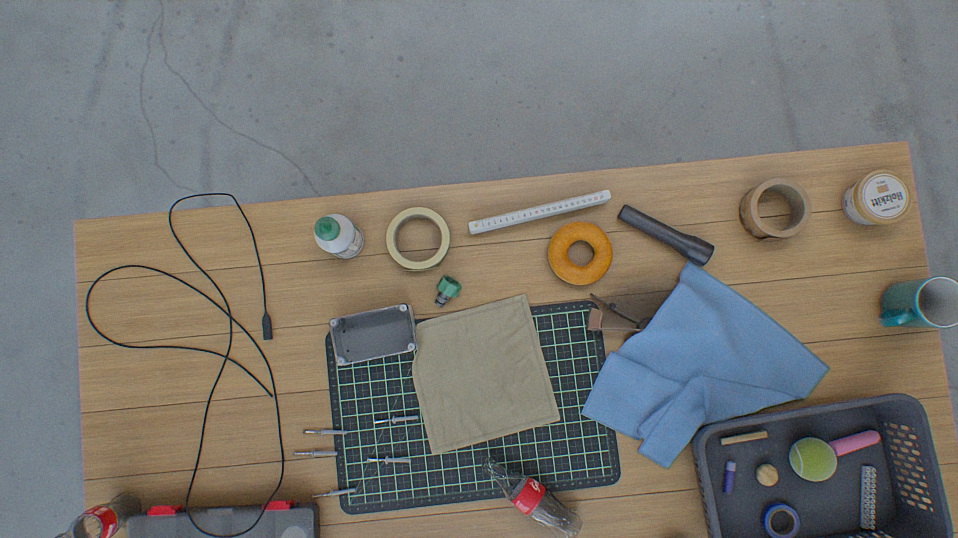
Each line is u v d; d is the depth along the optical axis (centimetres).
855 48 192.7
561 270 105.0
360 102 191.6
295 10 194.4
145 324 107.5
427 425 105.3
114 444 105.6
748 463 104.6
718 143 190.0
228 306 107.5
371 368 106.4
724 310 105.7
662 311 103.9
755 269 108.1
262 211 109.3
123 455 105.4
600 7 194.2
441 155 189.9
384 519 104.4
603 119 190.8
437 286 105.7
